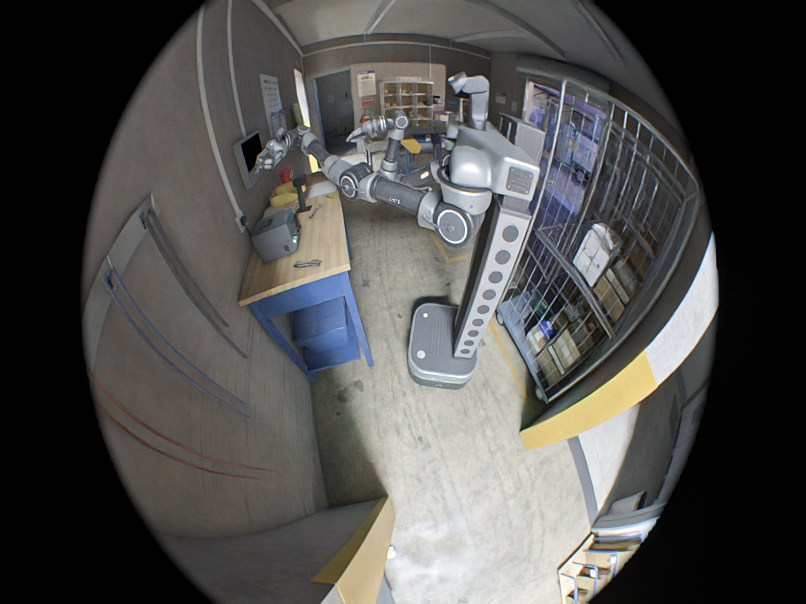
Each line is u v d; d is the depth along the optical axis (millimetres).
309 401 1295
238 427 497
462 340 1097
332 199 1122
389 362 1525
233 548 138
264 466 550
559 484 826
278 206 1161
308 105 3253
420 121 4380
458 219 449
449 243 511
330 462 1103
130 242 125
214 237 562
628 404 332
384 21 1841
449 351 1277
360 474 1067
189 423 274
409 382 1431
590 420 535
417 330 1375
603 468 729
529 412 1209
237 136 685
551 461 954
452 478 1029
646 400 840
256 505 387
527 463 996
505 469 1008
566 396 1057
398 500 966
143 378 149
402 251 2232
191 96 222
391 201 575
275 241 765
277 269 795
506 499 880
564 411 717
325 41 2299
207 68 227
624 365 399
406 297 1870
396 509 930
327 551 265
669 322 170
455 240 491
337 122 6017
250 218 902
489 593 422
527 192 354
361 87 3417
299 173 2222
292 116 1910
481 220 484
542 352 1179
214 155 506
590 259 656
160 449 129
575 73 1234
